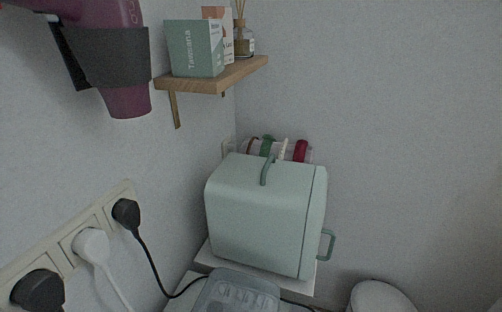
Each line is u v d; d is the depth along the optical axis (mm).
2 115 256
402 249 956
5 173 265
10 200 273
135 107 312
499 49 585
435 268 952
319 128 817
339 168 867
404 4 594
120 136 403
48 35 284
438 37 606
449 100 663
